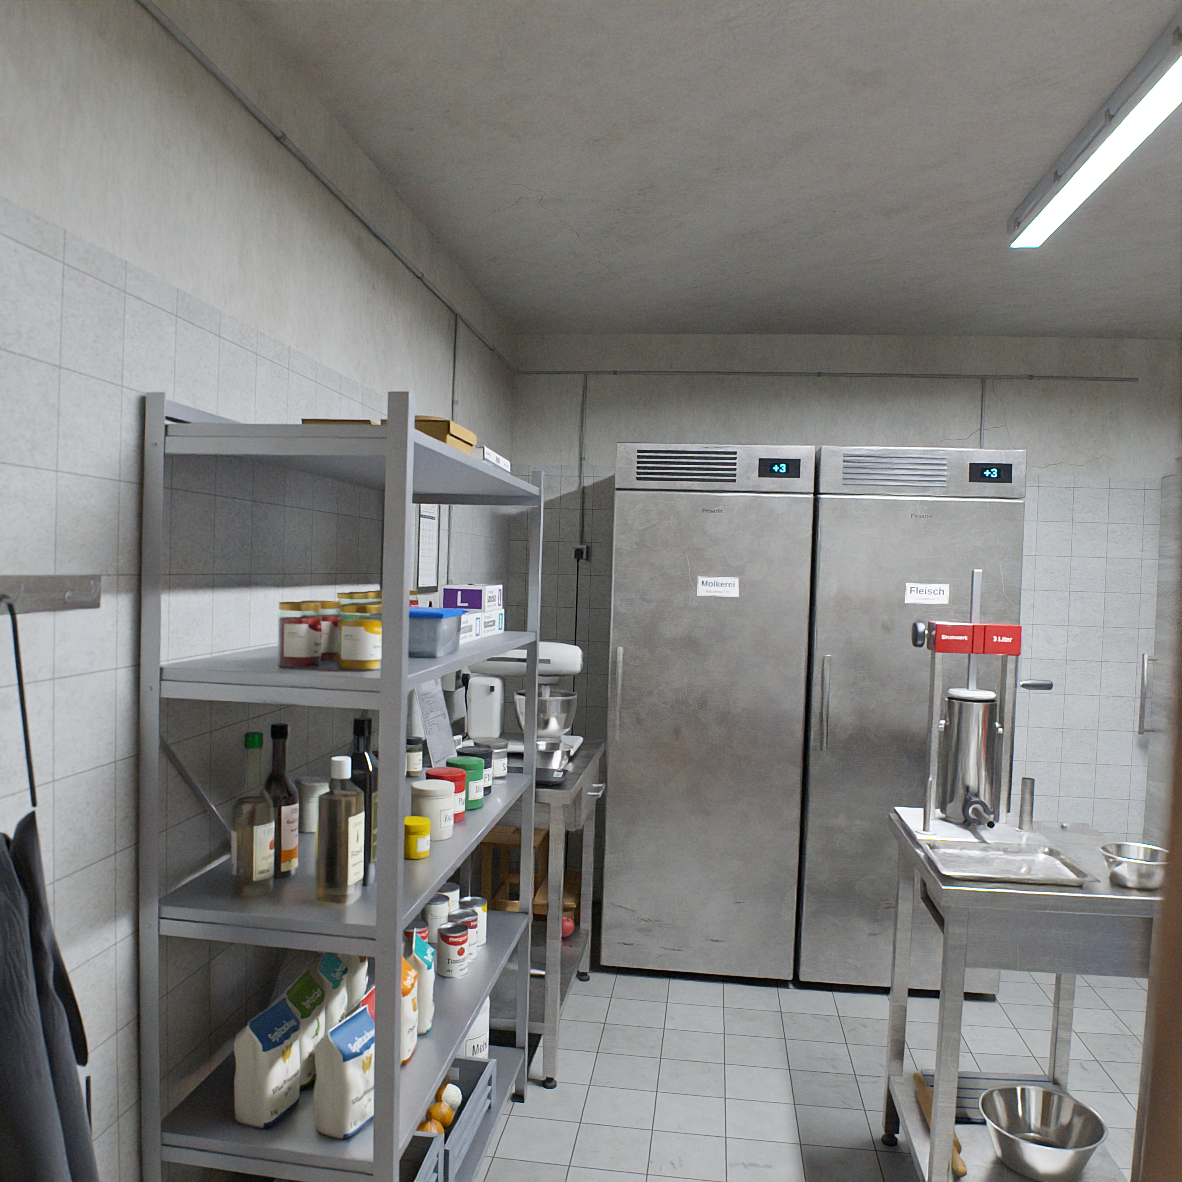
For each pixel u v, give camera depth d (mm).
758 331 4207
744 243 3077
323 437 1512
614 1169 2399
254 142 1885
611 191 2684
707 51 1924
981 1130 2259
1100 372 4061
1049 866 2101
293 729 2181
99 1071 1483
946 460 3372
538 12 1802
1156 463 4040
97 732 1468
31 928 1264
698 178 2572
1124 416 4053
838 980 3464
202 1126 1609
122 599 1522
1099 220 2731
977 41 1836
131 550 1542
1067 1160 2016
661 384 4315
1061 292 3443
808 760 3479
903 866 2499
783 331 4190
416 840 1875
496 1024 2793
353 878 1618
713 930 3520
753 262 3265
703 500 3486
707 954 3526
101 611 1469
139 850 1569
